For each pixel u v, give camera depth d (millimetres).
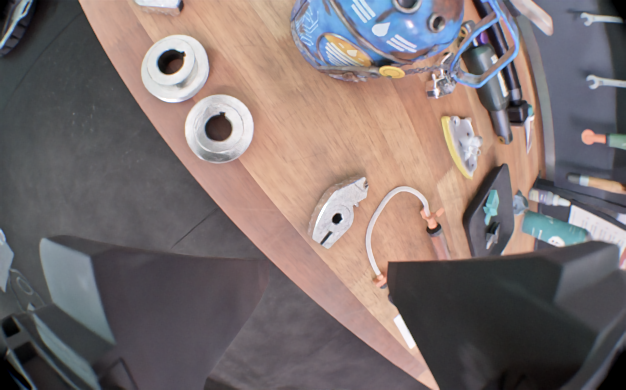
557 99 276
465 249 334
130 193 827
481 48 209
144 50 132
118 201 810
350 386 1735
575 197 328
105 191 777
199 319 50
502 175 317
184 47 124
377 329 292
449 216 292
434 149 254
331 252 229
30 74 470
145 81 128
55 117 604
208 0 139
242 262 74
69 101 623
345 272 242
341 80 195
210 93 160
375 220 234
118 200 809
